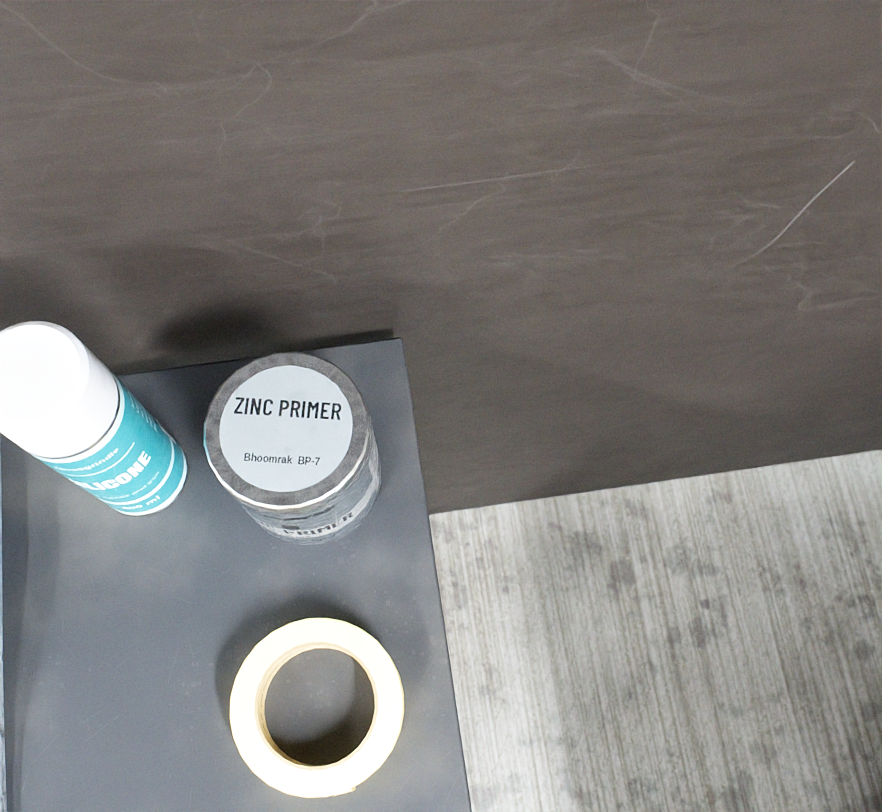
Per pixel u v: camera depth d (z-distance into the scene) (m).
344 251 0.619
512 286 0.708
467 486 1.297
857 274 0.784
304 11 0.411
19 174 0.491
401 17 0.423
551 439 1.131
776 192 0.629
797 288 0.794
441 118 0.498
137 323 0.675
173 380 0.720
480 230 0.619
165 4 0.396
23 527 0.684
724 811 1.361
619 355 0.886
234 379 0.593
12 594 0.669
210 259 0.604
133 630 0.661
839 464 1.526
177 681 0.650
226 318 0.689
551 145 0.538
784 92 0.522
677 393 1.029
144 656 0.655
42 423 0.493
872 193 0.651
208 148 0.494
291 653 0.638
